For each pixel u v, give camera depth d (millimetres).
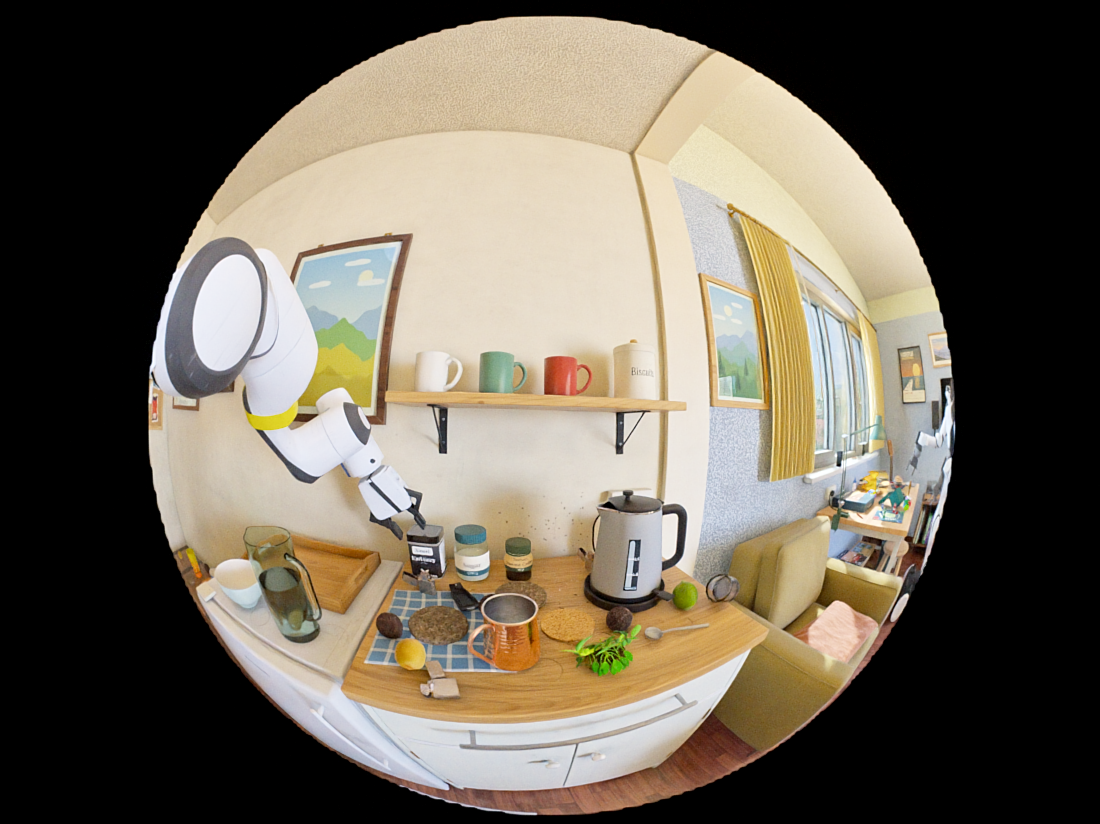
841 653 218
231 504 505
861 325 1249
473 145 715
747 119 727
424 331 689
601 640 375
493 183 730
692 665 274
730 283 908
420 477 680
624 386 661
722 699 457
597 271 790
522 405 558
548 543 743
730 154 1040
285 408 236
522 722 205
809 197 1057
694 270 845
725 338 878
